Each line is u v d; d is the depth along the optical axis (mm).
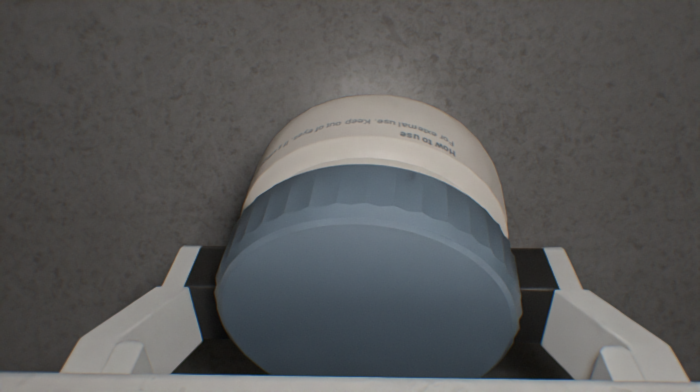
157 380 92
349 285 103
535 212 249
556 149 246
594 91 243
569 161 247
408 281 101
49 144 246
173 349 124
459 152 114
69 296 254
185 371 257
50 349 256
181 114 245
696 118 245
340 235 95
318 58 242
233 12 240
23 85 244
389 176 99
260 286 106
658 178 247
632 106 244
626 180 247
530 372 257
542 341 129
